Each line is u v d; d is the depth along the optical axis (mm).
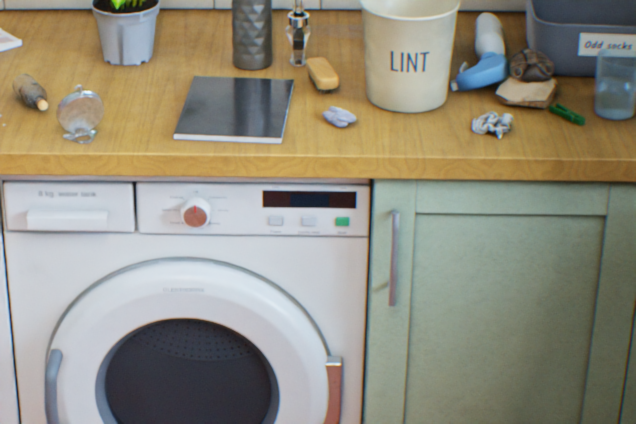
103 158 2500
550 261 2525
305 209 2552
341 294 2626
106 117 2611
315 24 2926
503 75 2597
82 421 2754
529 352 2610
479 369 2637
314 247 2590
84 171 2515
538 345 2602
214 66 2775
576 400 2645
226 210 2569
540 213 2477
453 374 2647
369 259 2599
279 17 2964
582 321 2570
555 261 2524
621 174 2409
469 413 2681
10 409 2814
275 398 2699
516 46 2799
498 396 2658
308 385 2663
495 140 2472
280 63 2774
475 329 2601
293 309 2623
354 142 2488
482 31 2701
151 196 2573
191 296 2607
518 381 2639
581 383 2628
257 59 2740
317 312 2647
